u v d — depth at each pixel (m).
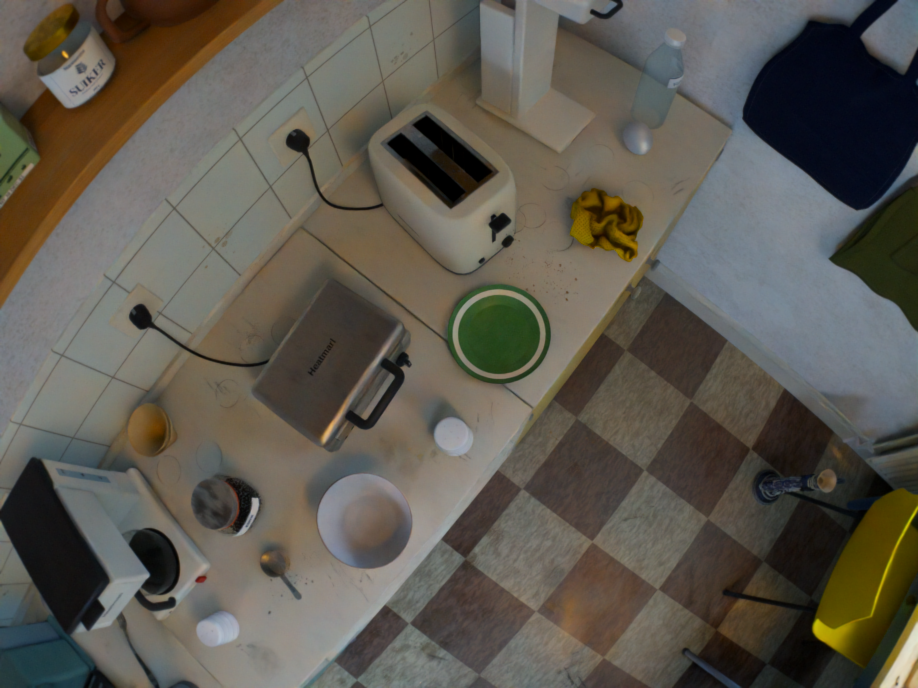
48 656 0.676
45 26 0.303
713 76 1.036
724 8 0.858
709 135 1.095
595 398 1.843
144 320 0.768
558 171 1.068
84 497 0.666
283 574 0.833
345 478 0.852
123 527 0.841
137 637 0.813
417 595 1.669
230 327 0.991
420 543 0.875
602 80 1.140
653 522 1.716
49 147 0.381
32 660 0.623
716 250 1.558
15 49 0.339
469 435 0.871
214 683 0.793
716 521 1.705
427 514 0.889
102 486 0.747
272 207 0.949
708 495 1.733
